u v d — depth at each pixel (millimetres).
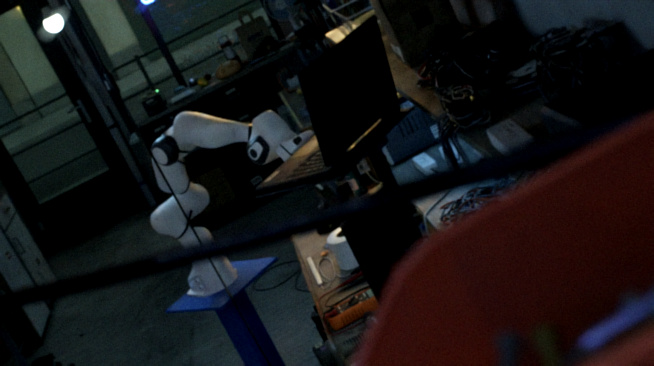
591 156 293
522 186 293
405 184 366
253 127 3442
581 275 301
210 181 7694
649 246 302
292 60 7970
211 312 6182
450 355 302
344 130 2390
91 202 9345
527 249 297
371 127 2507
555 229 297
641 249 302
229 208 7679
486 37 2360
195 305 3942
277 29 9287
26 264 7520
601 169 294
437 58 2627
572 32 1917
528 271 299
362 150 2431
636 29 1805
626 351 198
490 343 303
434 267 295
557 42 1899
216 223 7733
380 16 2941
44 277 7800
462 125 2122
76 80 9051
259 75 7477
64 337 7018
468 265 296
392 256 2581
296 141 3368
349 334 3072
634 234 301
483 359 304
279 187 2437
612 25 1848
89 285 456
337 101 2368
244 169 7604
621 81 896
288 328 5452
